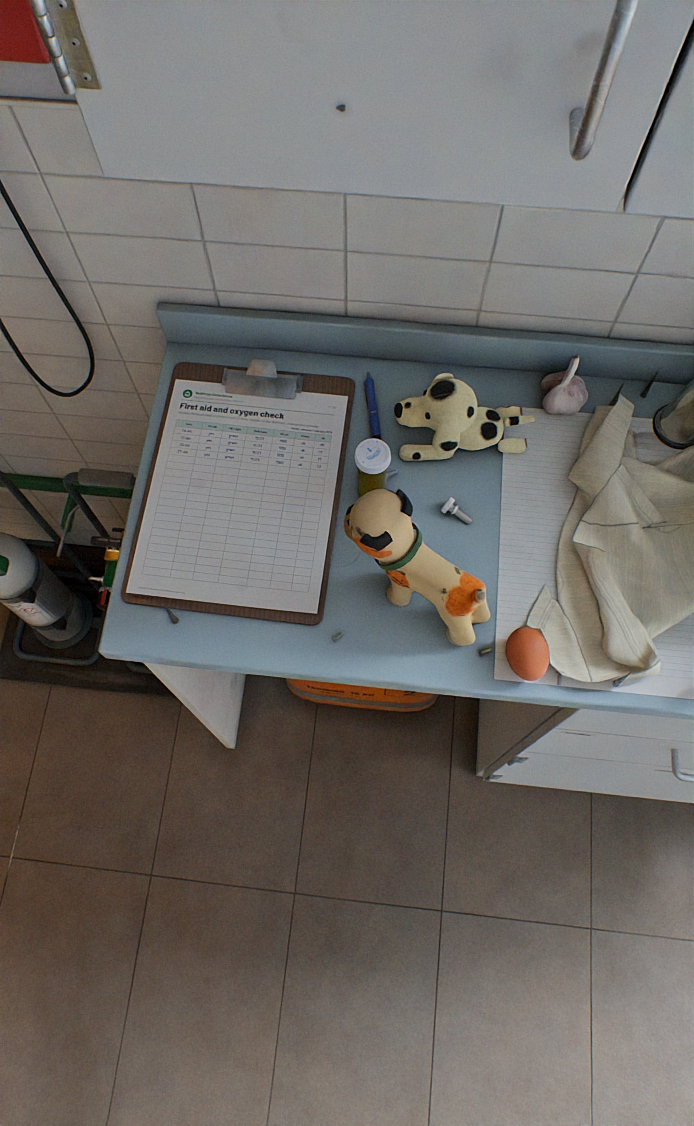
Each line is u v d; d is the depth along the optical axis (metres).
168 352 1.009
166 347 1.013
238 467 0.944
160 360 1.082
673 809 1.652
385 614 0.878
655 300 0.867
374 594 0.887
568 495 0.924
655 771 1.259
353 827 1.655
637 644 0.833
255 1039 1.519
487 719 1.598
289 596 0.882
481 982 1.545
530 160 0.506
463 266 0.854
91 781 1.701
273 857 1.638
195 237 0.859
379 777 1.690
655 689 0.841
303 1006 1.538
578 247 0.810
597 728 0.999
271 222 0.826
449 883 1.611
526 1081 1.484
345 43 0.448
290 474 0.939
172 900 1.612
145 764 1.711
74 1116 1.481
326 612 0.881
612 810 1.654
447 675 0.852
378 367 0.994
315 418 0.966
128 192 0.809
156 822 1.668
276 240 0.850
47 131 0.750
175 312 0.959
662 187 0.514
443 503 0.925
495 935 1.575
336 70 0.464
